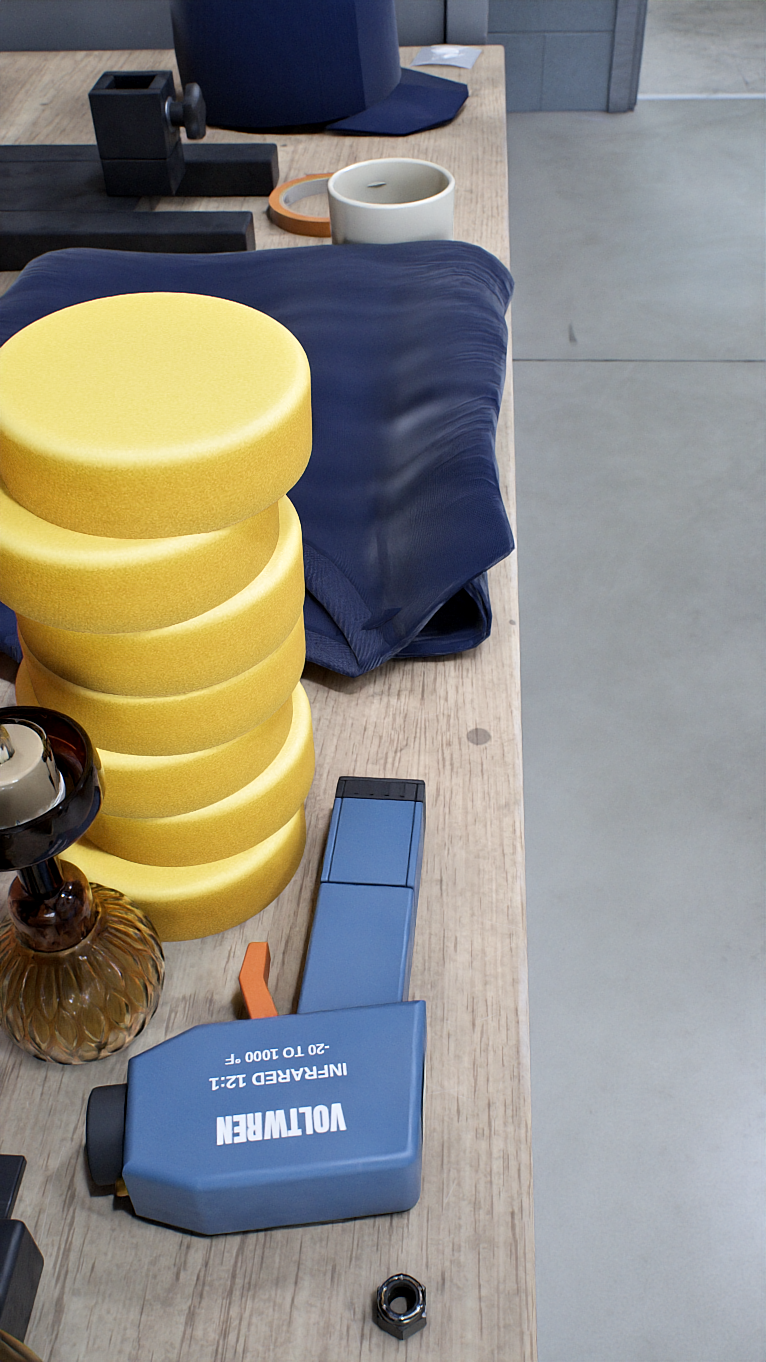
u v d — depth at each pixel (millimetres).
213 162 968
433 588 544
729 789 1537
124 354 374
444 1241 373
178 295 401
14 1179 386
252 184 978
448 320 654
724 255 2682
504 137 1070
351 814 465
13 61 1276
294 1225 378
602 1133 1210
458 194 977
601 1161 1189
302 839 481
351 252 729
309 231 923
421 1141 378
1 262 890
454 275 694
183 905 442
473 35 1308
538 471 2078
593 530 1949
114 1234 377
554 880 1441
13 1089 414
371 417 641
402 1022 390
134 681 385
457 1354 349
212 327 387
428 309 670
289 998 437
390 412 635
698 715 1636
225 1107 370
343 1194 363
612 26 3234
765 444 2119
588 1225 1144
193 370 368
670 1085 1245
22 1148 399
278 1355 351
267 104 1069
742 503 1992
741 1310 1085
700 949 1364
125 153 893
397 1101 369
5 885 479
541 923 1396
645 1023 1298
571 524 1963
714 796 1530
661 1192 1165
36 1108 409
